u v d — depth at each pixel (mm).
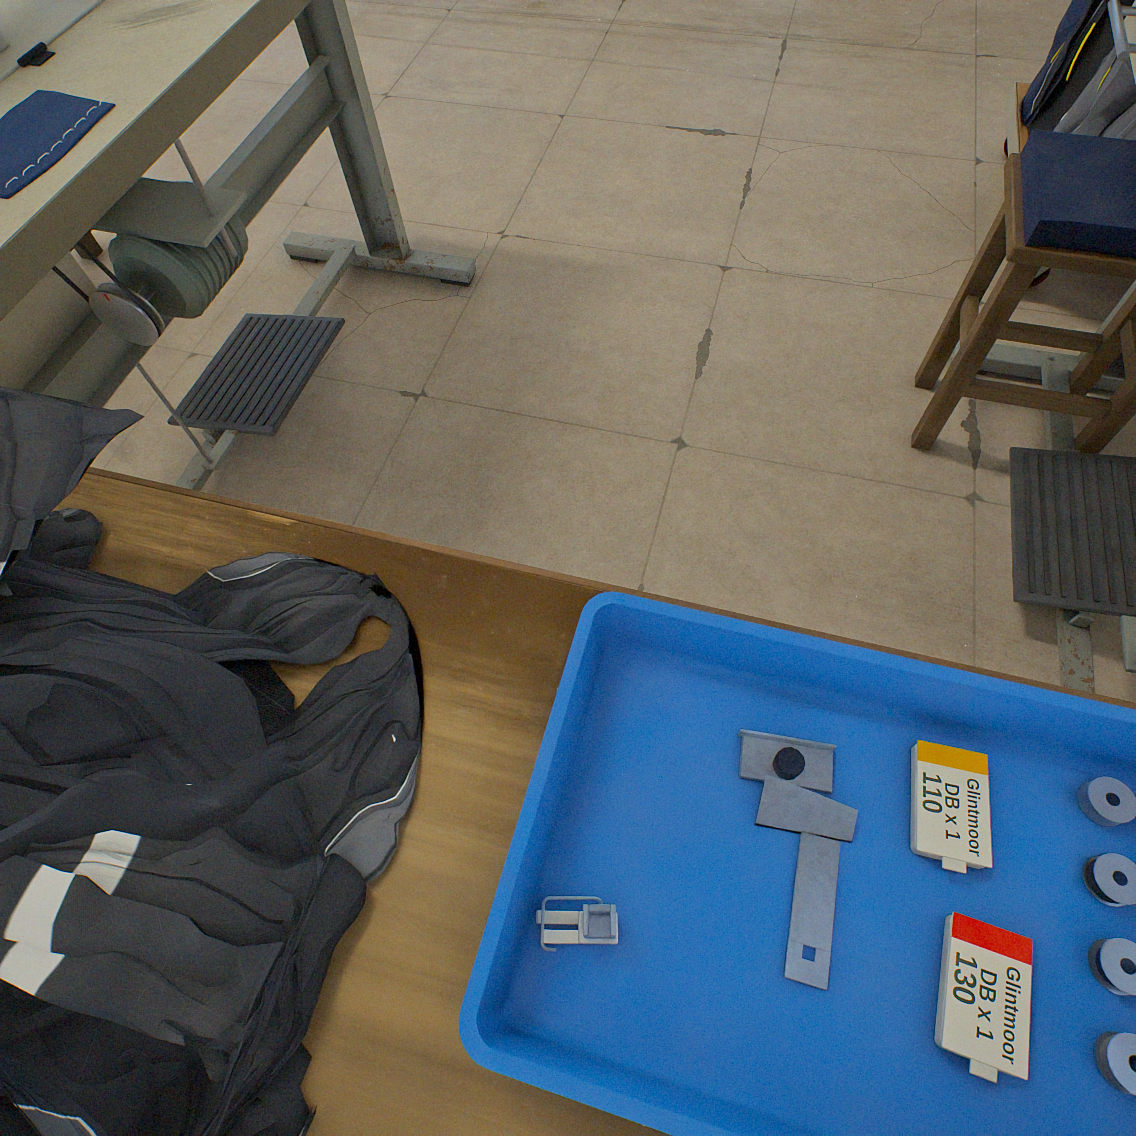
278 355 1439
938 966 308
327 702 379
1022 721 342
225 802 311
